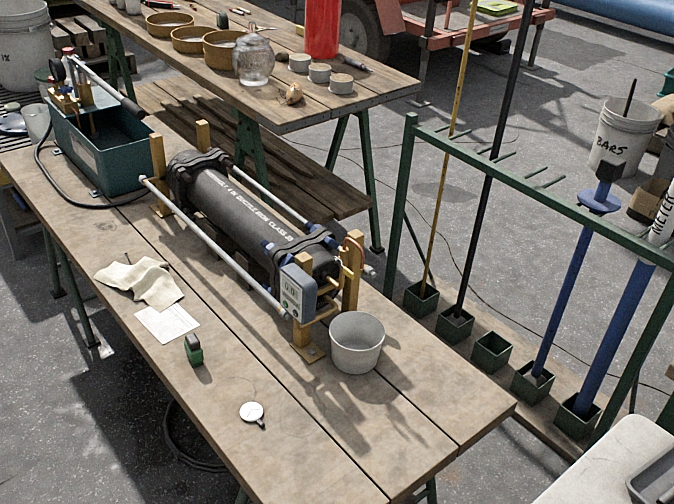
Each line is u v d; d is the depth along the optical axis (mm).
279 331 1535
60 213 1895
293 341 1497
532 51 4792
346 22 4375
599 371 1882
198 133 1849
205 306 1594
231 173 2749
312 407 1353
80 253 1743
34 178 2048
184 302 1602
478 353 2244
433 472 1266
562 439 2026
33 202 1935
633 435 1164
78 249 1757
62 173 2081
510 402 1391
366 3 4120
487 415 1359
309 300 1286
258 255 1547
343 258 1345
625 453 1131
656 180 3215
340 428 1313
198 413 1326
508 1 4530
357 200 2621
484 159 1862
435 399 1388
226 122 3152
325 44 2464
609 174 1622
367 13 4116
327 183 2720
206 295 1628
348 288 1500
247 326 1543
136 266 1653
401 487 1209
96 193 1985
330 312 1432
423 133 1995
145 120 2428
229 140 2998
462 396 1398
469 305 2532
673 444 1121
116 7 2913
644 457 1126
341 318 1465
